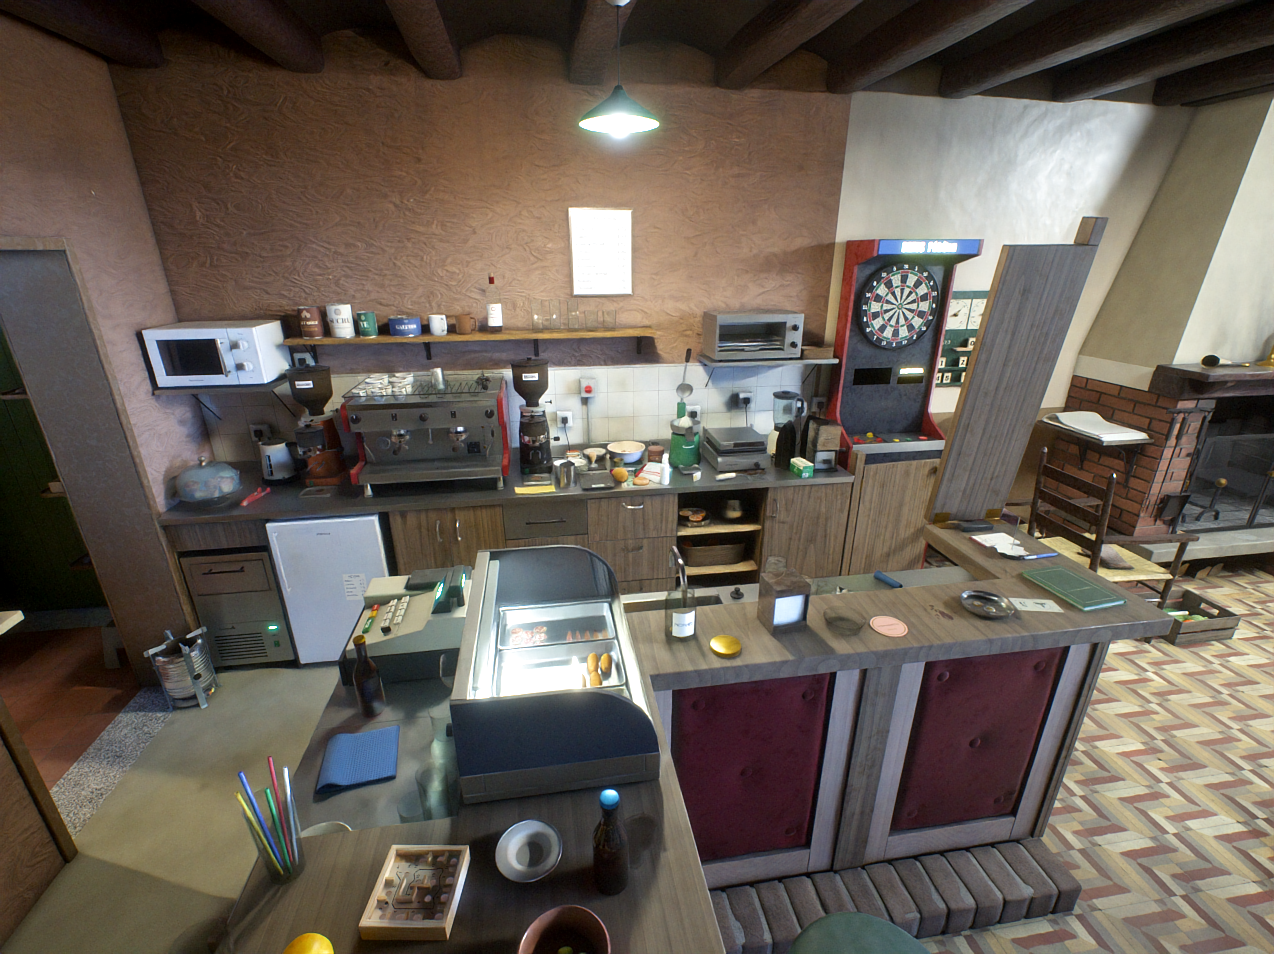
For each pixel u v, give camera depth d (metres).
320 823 1.233
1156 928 1.898
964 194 3.346
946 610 1.665
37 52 2.208
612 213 3.086
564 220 3.078
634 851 0.997
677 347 3.408
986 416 2.010
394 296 3.083
